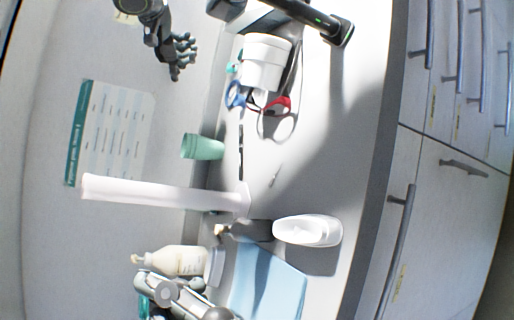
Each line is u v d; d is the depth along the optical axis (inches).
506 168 25.99
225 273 23.34
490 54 20.91
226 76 31.27
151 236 29.61
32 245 23.15
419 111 14.71
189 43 23.74
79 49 23.88
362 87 12.56
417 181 15.28
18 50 16.19
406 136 14.22
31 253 23.10
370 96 12.04
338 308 11.57
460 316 24.43
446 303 21.07
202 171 31.09
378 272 14.38
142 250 29.21
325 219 12.53
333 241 12.22
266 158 19.93
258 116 22.21
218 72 30.75
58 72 23.16
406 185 14.70
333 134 13.96
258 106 21.59
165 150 29.55
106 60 25.40
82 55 24.12
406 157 14.41
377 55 11.90
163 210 30.06
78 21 23.37
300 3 12.68
